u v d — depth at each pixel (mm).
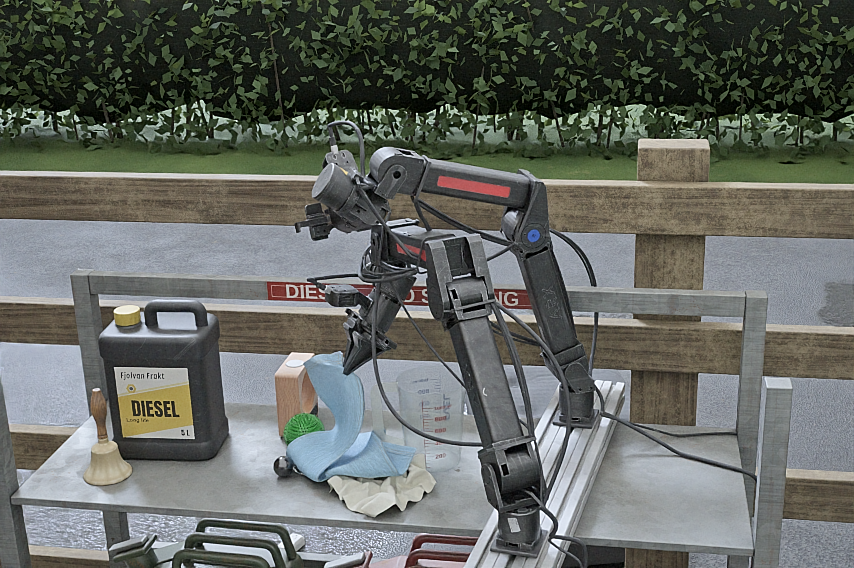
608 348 2177
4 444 1944
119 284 2215
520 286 2085
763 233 2054
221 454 2086
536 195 1884
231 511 1899
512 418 1692
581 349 2008
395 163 1821
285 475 1989
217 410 2093
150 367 2011
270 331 2291
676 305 2033
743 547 1756
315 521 1874
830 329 2109
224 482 1990
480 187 1874
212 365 2060
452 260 1754
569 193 2092
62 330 2375
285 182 2182
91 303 2239
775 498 1715
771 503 1719
